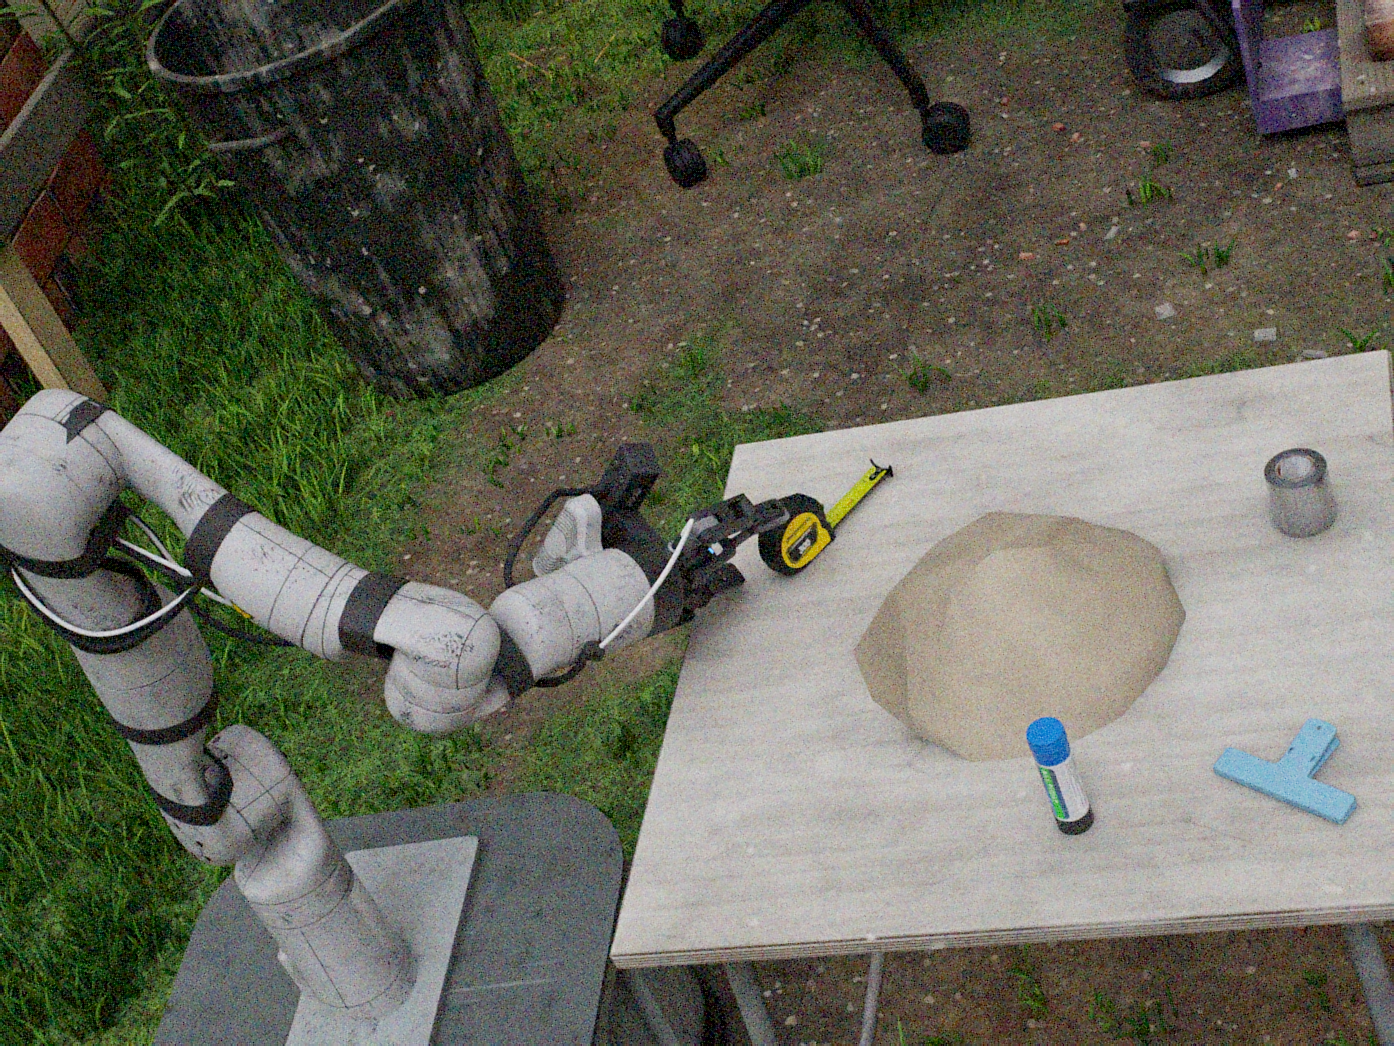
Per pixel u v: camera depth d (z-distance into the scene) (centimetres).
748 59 388.0
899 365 307.2
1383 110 296.0
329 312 333.0
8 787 298.1
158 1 368.7
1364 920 140.3
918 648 162.8
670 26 392.3
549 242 363.5
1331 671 154.6
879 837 156.9
